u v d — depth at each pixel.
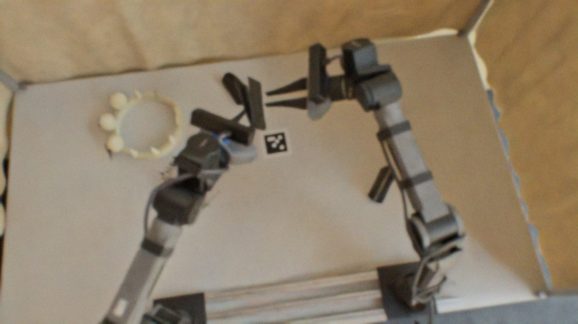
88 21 1.147
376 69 0.830
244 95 0.972
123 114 1.322
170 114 1.333
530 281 1.175
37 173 1.275
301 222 1.227
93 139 1.308
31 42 1.188
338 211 1.236
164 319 0.980
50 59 1.271
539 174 1.158
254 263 1.192
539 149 1.138
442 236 0.782
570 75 0.995
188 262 1.193
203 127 0.807
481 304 1.157
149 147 1.299
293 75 1.374
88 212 1.238
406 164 0.788
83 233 1.219
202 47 1.339
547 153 1.113
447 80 1.366
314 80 0.843
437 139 1.304
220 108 1.339
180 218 0.717
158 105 1.342
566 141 1.036
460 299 1.161
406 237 1.213
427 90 1.356
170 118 1.329
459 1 1.298
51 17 1.118
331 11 1.234
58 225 1.226
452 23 1.394
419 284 0.945
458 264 1.189
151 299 1.163
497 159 1.284
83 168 1.279
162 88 1.361
